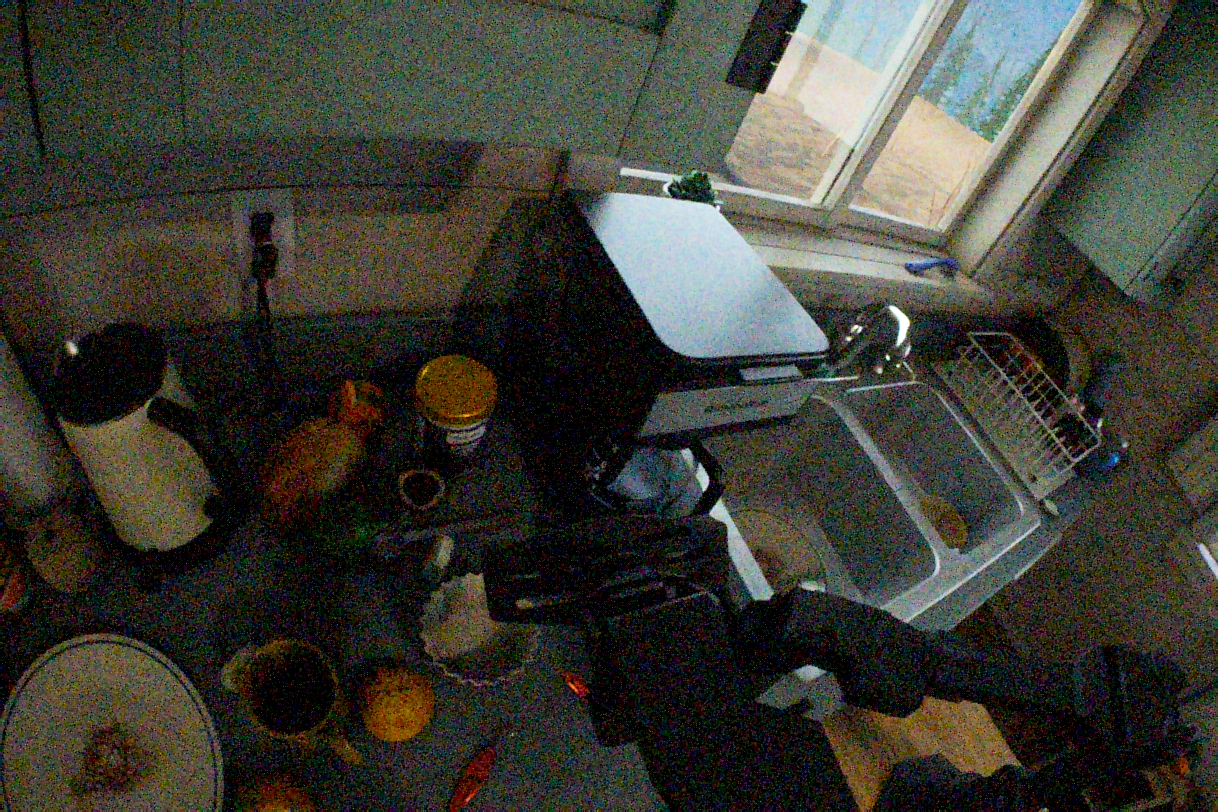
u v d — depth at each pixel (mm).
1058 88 943
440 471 630
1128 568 1594
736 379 459
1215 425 1256
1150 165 883
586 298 505
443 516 602
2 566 270
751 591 681
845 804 164
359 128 201
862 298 1118
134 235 397
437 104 210
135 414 321
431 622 482
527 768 453
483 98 218
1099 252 1039
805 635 362
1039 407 1479
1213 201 849
